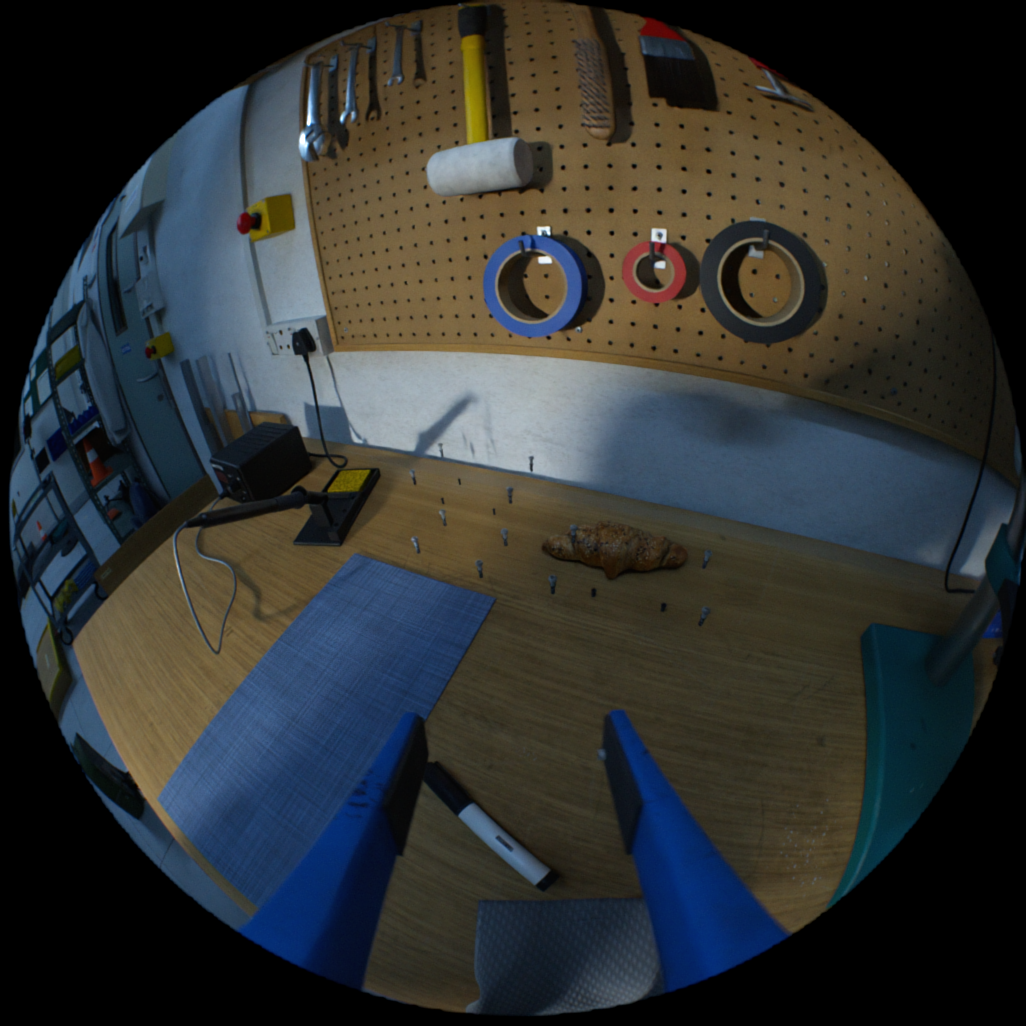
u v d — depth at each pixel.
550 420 0.552
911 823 0.113
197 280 0.668
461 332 0.506
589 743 0.296
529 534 0.507
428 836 0.238
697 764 0.268
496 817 0.251
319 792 0.259
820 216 0.250
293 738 0.297
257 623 0.407
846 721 0.262
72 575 1.398
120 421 1.439
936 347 0.247
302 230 0.504
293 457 0.623
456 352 0.546
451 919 0.183
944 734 0.175
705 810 0.236
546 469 0.606
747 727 0.285
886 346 0.288
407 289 0.495
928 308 0.230
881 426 0.348
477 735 0.308
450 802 0.249
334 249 0.493
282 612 0.420
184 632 0.390
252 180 0.462
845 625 0.345
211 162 0.446
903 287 0.238
